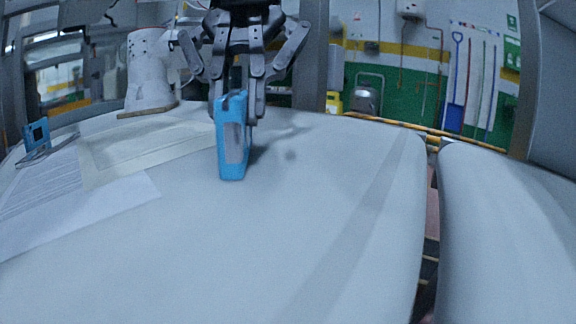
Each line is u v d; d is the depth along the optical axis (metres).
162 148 0.228
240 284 0.080
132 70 0.429
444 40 1.832
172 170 0.176
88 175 0.157
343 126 0.339
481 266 0.087
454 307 0.081
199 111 0.461
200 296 0.072
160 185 0.151
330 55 0.532
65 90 2.996
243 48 0.186
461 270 0.100
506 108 1.641
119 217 0.110
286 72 0.196
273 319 0.066
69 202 0.114
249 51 0.190
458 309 0.077
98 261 0.076
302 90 0.547
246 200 0.139
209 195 0.143
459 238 0.126
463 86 1.894
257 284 0.081
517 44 1.256
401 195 0.151
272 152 0.221
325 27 0.485
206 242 0.102
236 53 0.194
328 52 0.531
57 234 0.081
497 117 1.751
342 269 0.088
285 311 0.069
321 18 0.458
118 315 0.054
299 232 0.112
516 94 1.499
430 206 1.390
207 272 0.084
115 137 0.281
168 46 0.452
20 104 0.417
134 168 0.176
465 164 0.218
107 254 0.081
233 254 0.096
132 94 0.446
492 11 1.296
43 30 0.394
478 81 1.760
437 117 2.214
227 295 0.075
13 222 0.071
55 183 0.137
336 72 0.550
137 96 0.456
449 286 0.100
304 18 0.471
